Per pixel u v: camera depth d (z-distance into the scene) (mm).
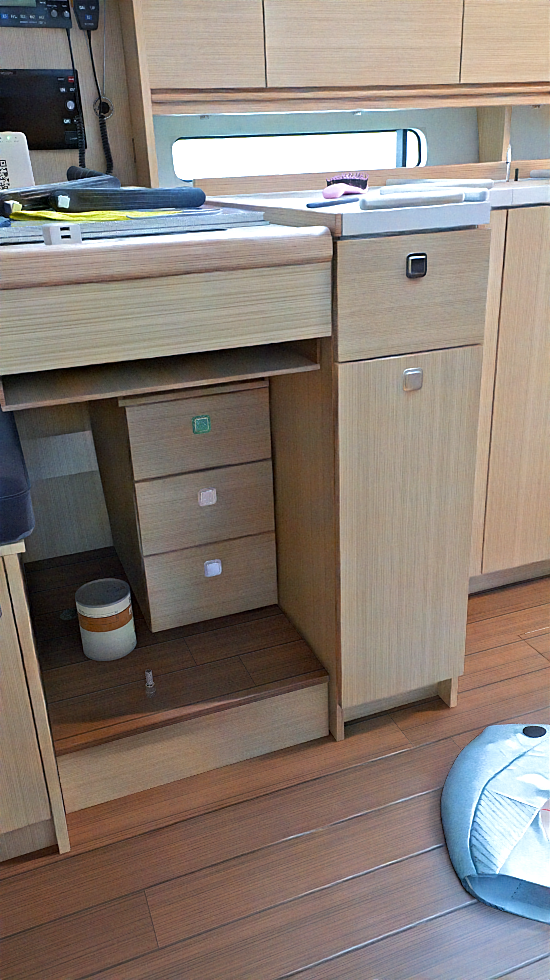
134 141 1774
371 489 1225
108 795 1301
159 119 1887
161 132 1891
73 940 1077
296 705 1378
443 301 1153
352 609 1296
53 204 1336
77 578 1727
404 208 1079
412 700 1503
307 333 1100
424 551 1307
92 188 1361
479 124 2157
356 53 1767
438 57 1836
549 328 1605
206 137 1954
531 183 1620
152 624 1495
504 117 2057
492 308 1540
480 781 1251
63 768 1251
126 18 1640
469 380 1219
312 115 2011
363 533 1250
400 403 1189
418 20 1790
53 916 1113
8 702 1088
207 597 1517
